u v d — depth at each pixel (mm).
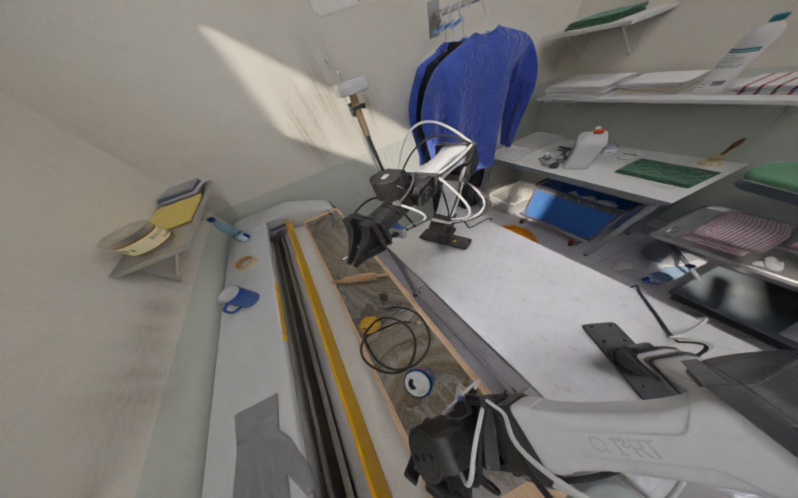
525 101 1016
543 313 528
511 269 637
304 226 1228
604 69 1180
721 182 1104
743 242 872
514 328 520
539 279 593
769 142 922
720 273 1200
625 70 1120
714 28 858
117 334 472
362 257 376
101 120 748
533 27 1093
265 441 423
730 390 137
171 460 411
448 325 1263
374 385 553
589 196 1528
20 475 284
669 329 445
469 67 817
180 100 788
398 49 935
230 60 760
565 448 193
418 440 253
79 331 424
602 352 445
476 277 647
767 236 839
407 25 883
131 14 613
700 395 157
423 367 507
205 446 469
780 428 122
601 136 1076
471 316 567
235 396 510
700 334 427
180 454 427
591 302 519
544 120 1606
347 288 781
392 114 1151
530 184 1993
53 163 612
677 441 149
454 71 808
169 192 866
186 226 640
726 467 134
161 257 547
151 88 737
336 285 805
